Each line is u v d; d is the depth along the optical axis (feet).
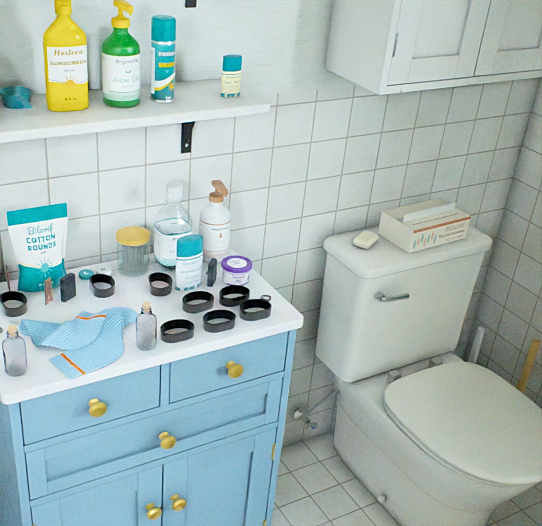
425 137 6.944
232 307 5.417
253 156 6.120
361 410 7.181
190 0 5.201
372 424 7.102
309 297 7.247
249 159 6.116
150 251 6.092
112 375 4.764
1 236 5.405
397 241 6.793
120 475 5.307
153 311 5.302
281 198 6.477
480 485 6.208
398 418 6.611
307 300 7.254
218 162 5.986
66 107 4.747
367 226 7.152
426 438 6.378
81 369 4.683
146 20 5.138
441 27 5.551
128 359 4.823
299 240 6.819
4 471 5.316
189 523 5.997
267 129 6.057
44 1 4.761
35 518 5.119
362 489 7.761
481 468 6.107
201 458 5.641
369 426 7.208
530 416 6.685
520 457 6.232
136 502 5.572
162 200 5.909
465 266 7.063
